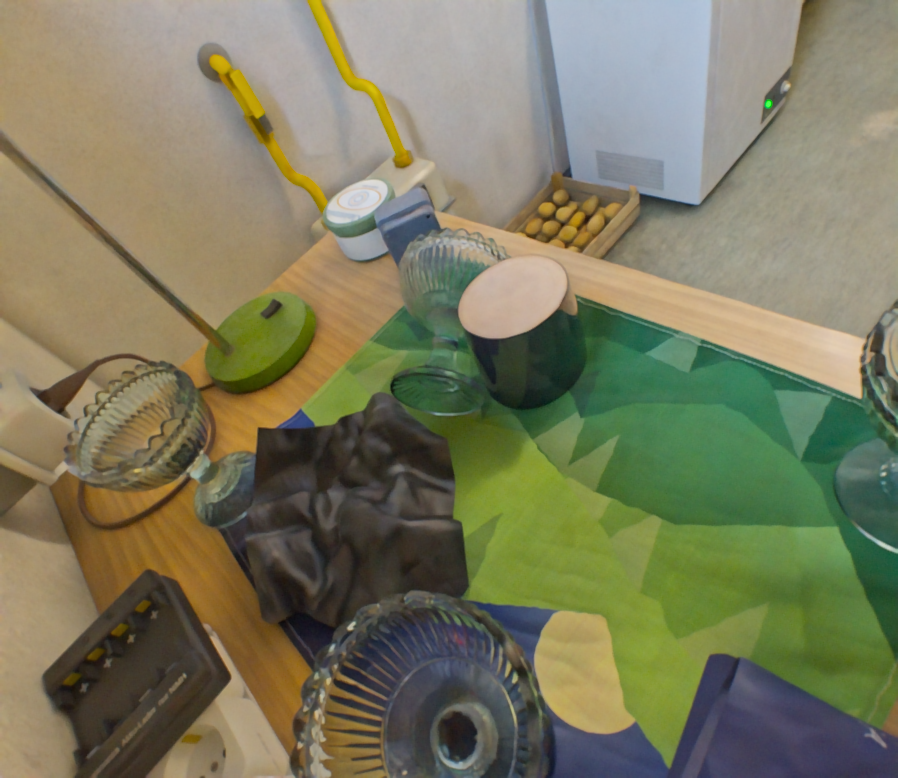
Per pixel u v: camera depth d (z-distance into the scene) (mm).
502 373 350
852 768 203
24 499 463
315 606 323
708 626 265
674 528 299
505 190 1757
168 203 1058
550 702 268
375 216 476
